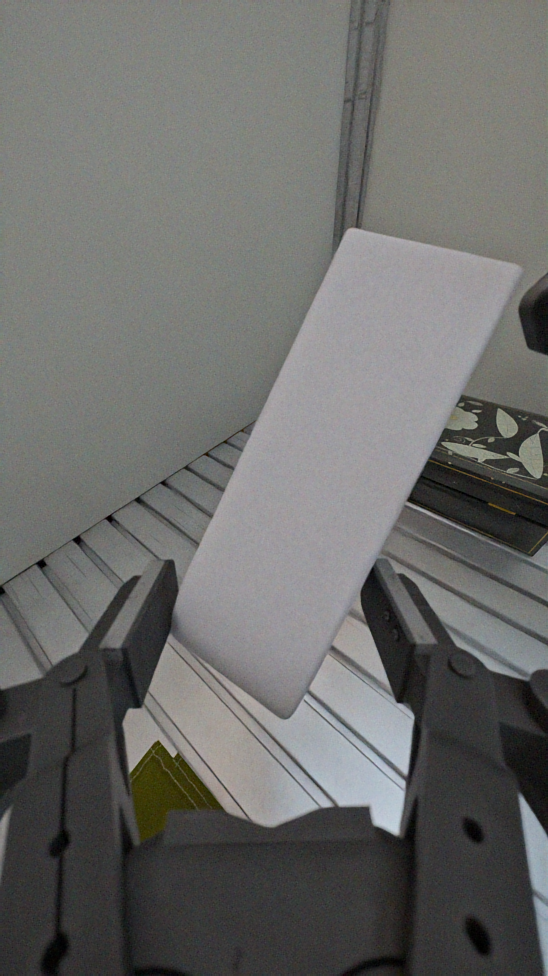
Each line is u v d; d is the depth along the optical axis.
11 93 0.237
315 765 0.256
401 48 0.446
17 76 0.236
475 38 0.403
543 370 0.543
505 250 0.492
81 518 0.430
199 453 0.560
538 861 0.217
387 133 0.503
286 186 0.469
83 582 0.383
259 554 0.091
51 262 0.295
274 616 0.088
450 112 0.450
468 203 0.489
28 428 0.336
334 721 0.287
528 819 0.232
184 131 0.336
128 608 0.083
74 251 0.305
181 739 0.279
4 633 0.340
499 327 0.548
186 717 0.281
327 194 0.543
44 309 0.306
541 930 0.197
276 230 0.488
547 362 0.533
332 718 0.288
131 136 0.303
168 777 0.249
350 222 0.569
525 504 0.364
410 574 0.382
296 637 0.086
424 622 0.080
